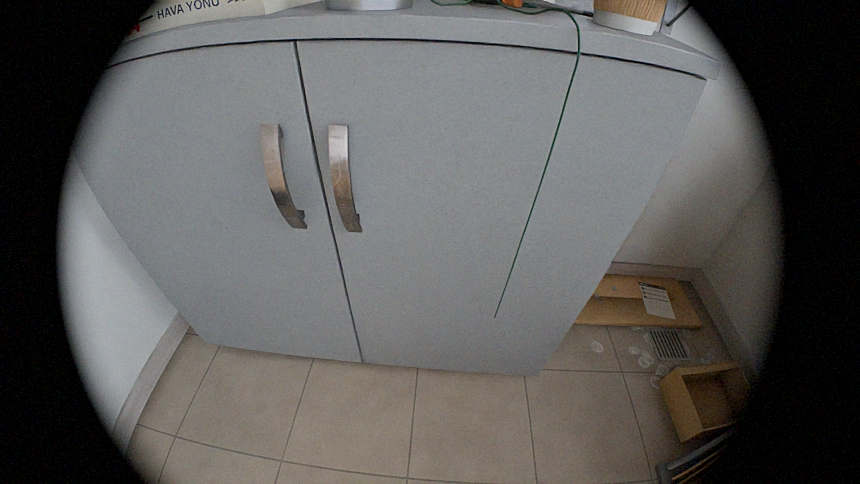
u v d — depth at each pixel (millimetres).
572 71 306
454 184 414
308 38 298
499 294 564
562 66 304
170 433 708
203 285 624
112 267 668
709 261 1051
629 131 342
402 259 521
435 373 869
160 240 539
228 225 498
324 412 782
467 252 498
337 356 787
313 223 481
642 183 387
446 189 420
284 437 731
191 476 641
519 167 389
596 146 360
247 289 618
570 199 415
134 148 405
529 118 346
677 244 1027
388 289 580
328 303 627
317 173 420
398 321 652
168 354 853
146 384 763
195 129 382
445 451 724
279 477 665
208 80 337
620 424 763
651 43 270
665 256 1070
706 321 995
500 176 400
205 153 407
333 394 817
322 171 415
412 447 729
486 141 369
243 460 684
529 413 791
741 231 907
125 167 429
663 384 816
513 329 639
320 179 430
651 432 742
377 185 424
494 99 335
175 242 539
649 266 1098
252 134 384
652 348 925
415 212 451
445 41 306
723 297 969
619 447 720
